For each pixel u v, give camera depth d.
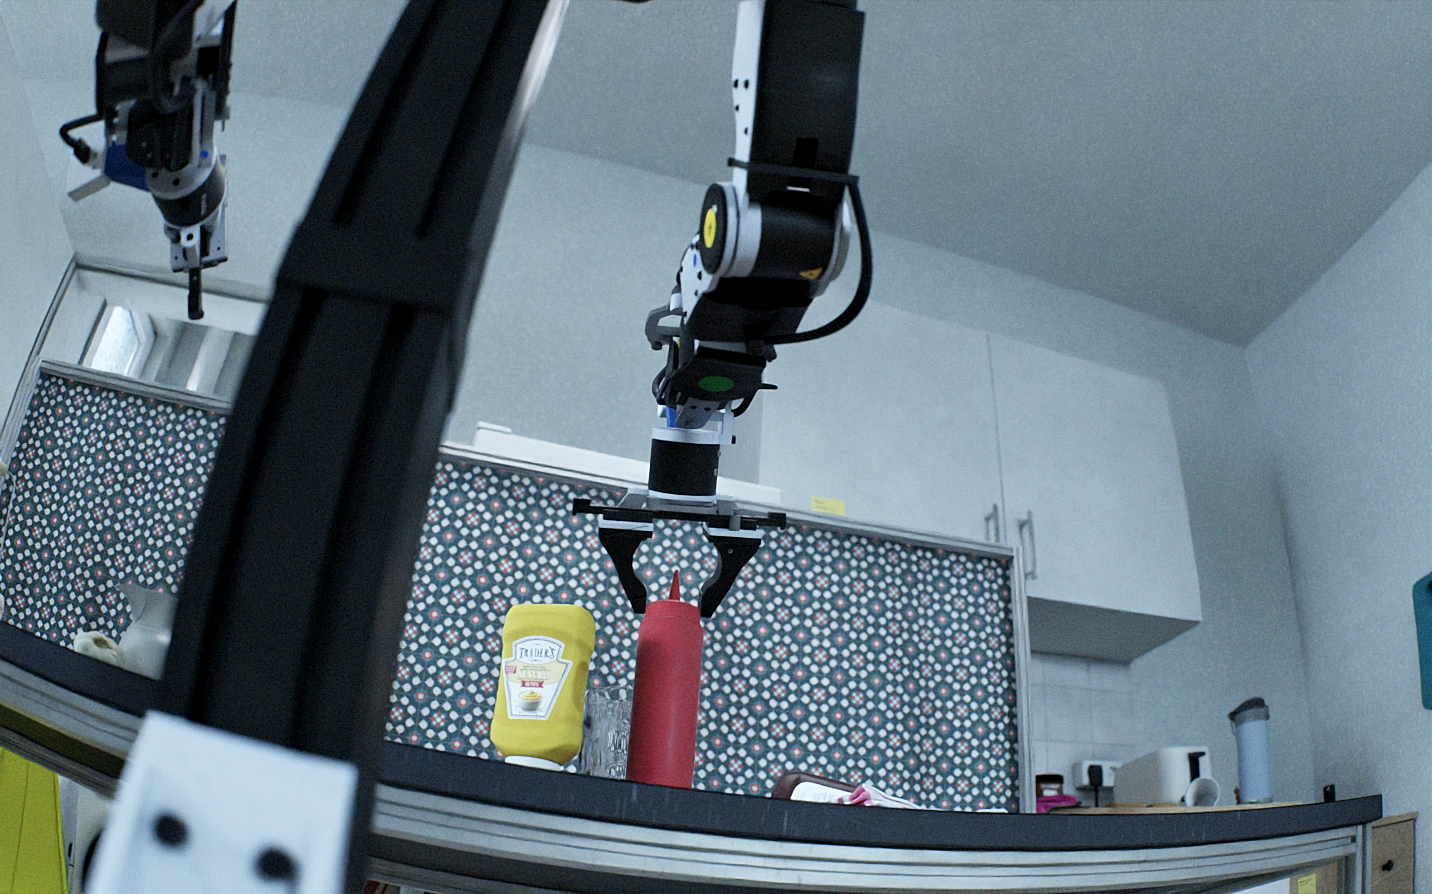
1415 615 2.275
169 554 1.281
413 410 0.276
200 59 0.465
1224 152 2.617
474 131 0.346
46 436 1.278
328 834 0.203
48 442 1.277
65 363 1.314
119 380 1.342
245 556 0.250
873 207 2.974
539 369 2.452
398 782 0.565
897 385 2.343
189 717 0.221
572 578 1.459
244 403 0.261
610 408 2.462
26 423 1.268
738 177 0.581
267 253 2.359
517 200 2.688
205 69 0.468
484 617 1.388
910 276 3.010
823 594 1.568
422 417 0.275
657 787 0.612
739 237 0.579
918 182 2.868
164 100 0.399
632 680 1.420
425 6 0.361
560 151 2.825
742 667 1.480
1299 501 2.987
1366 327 2.762
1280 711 2.669
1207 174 2.705
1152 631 2.357
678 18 2.402
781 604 1.547
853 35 0.550
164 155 0.504
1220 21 2.211
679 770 0.726
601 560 1.486
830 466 2.174
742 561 0.813
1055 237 3.021
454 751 1.282
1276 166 2.626
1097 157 2.709
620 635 1.447
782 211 0.587
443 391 0.313
